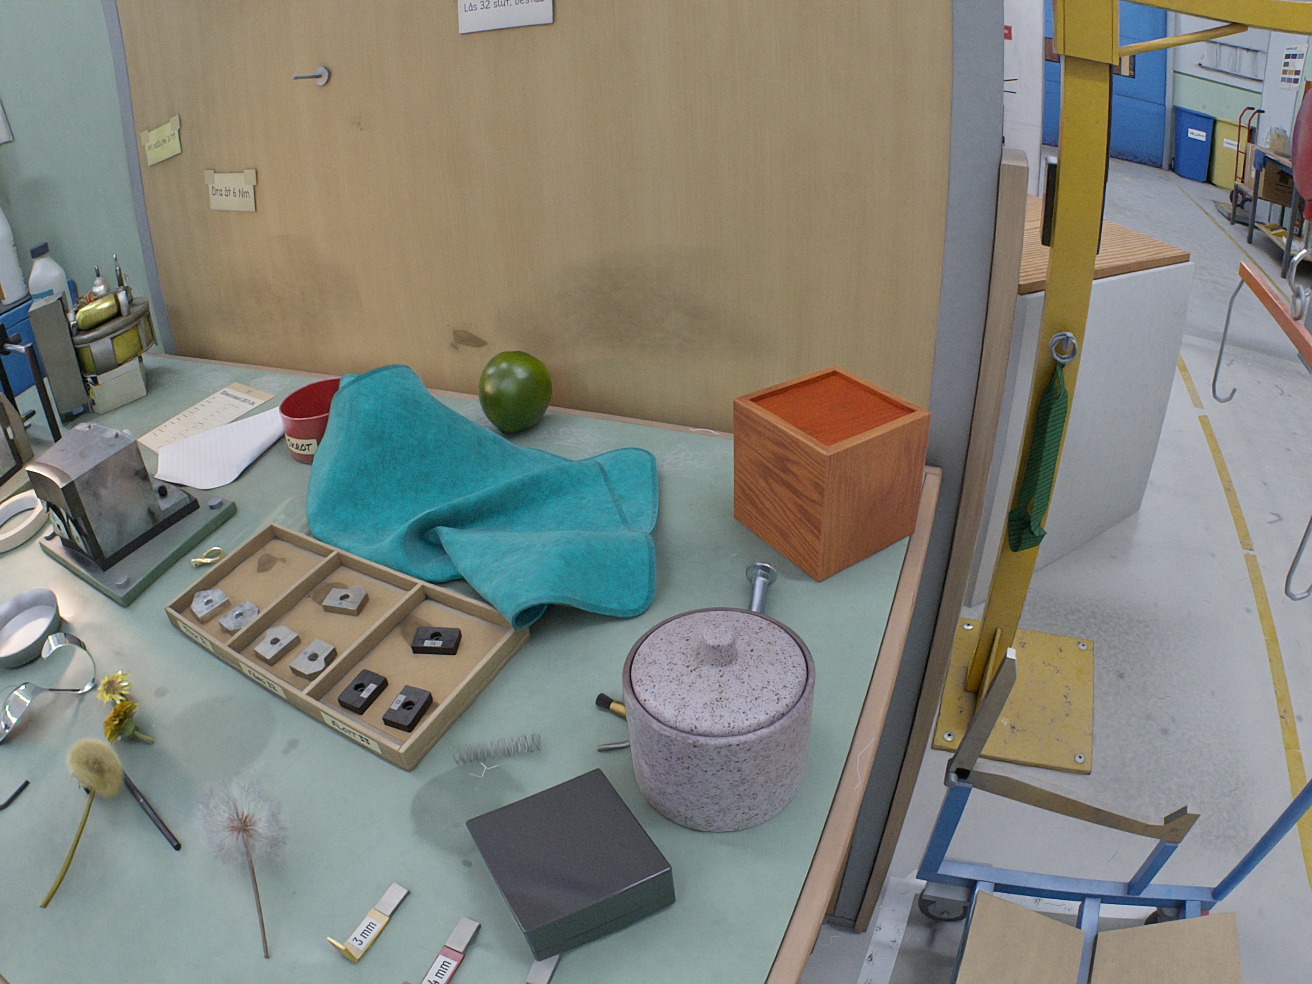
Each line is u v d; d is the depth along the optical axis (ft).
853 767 1.385
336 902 1.130
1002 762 4.659
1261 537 6.359
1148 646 5.375
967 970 2.737
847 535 1.814
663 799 1.278
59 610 1.750
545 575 1.664
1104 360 5.373
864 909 3.548
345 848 1.233
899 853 4.174
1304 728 4.337
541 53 2.053
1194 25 22.688
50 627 1.607
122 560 1.899
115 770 1.238
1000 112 1.704
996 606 4.738
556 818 1.190
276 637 1.655
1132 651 5.355
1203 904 2.999
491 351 2.675
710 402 2.460
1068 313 3.688
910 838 4.255
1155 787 4.260
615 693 1.570
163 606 1.793
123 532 1.894
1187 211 19.306
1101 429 5.784
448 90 2.213
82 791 1.238
